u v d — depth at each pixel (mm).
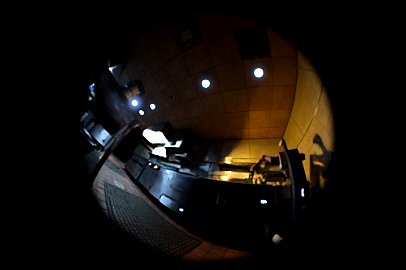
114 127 932
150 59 1471
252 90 1553
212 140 3208
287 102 1380
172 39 1068
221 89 1776
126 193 864
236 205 884
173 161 2923
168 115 2970
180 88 2025
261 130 2234
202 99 2119
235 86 1623
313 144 762
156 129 3092
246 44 915
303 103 951
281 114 1649
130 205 633
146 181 1734
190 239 516
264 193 852
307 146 929
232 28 749
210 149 2918
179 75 1746
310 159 806
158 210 1021
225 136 2913
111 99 432
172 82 1933
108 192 494
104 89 357
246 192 968
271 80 1234
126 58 1397
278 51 765
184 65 1531
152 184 1617
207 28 836
